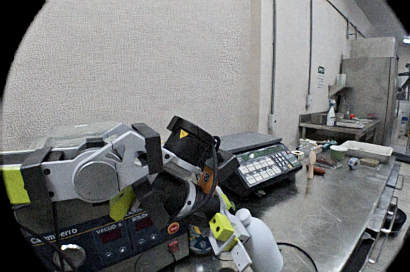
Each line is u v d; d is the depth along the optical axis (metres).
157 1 0.915
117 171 0.191
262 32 1.306
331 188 0.910
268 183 0.828
